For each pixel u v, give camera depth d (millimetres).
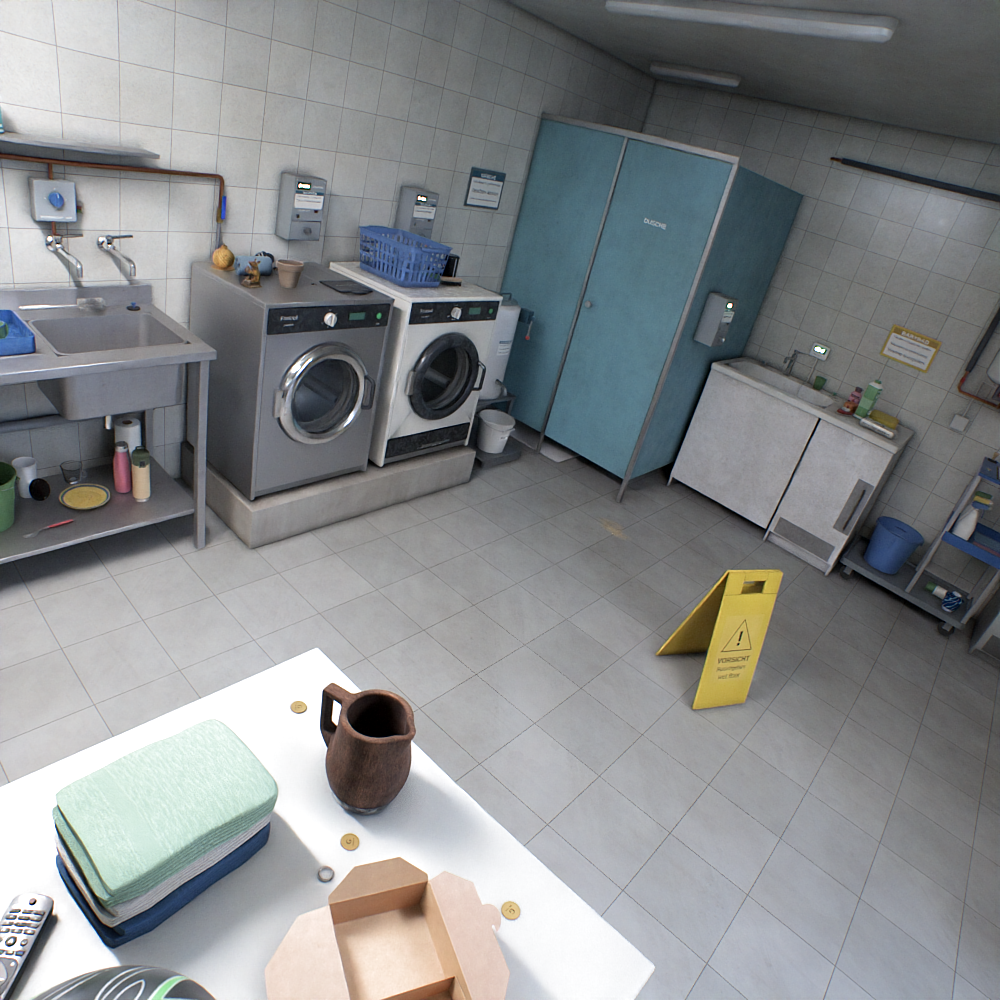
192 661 2241
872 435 3491
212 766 835
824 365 4127
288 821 939
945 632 3561
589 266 3818
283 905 830
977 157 3308
